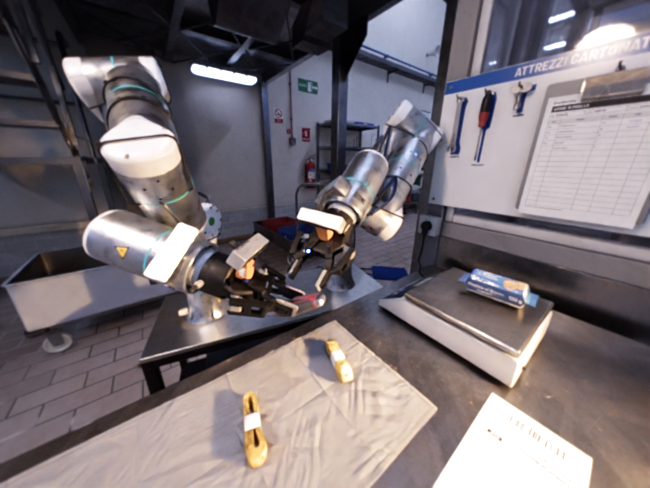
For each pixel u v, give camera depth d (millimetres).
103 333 1576
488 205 756
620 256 575
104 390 1188
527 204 655
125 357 1387
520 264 732
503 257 766
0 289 2092
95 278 1408
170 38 1973
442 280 620
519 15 937
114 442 334
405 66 4505
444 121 818
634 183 503
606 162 529
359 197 501
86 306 1415
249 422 341
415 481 297
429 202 917
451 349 490
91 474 300
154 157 333
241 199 3274
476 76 720
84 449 326
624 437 346
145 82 468
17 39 1160
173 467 307
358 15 1672
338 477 299
